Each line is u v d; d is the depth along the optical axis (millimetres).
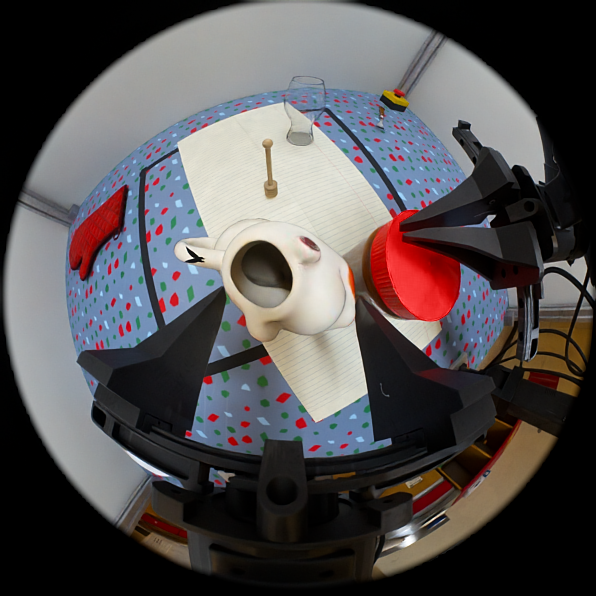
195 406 69
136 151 225
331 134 268
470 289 281
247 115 254
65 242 177
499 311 297
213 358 230
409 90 232
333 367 244
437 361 263
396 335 70
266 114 258
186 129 241
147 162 229
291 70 196
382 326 76
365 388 247
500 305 299
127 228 222
